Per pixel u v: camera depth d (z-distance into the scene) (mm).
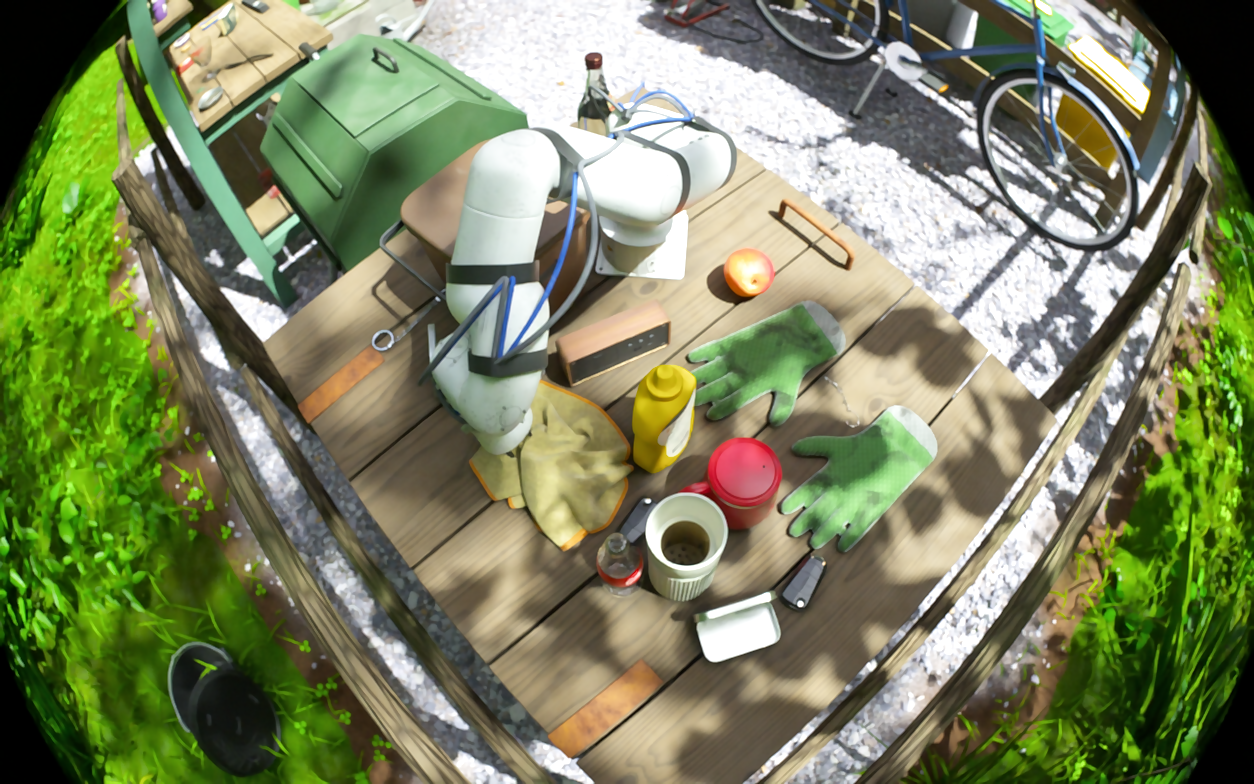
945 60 2246
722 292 1041
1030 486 1251
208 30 1568
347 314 1055
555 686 820
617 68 2423
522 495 909
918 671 1531
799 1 2575
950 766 1329
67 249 2250
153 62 1014
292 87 1158
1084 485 767
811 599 843
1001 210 2101
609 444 944
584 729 794
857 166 2194
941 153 2231
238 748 1339
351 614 1638
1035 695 1460
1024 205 2056
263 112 2067
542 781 1076
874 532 883
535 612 859
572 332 1021
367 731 1509
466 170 901
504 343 648
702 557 848
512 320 648
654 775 770
